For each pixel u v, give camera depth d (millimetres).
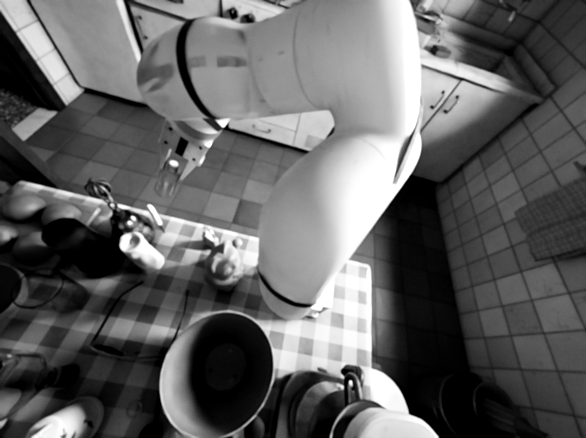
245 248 623
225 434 347
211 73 192
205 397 435
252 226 1513
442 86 1350
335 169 151
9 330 443
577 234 964
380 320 1385
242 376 479
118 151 1579
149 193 1474
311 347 538
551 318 1039
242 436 438
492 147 1571
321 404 347
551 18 1387
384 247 1651
